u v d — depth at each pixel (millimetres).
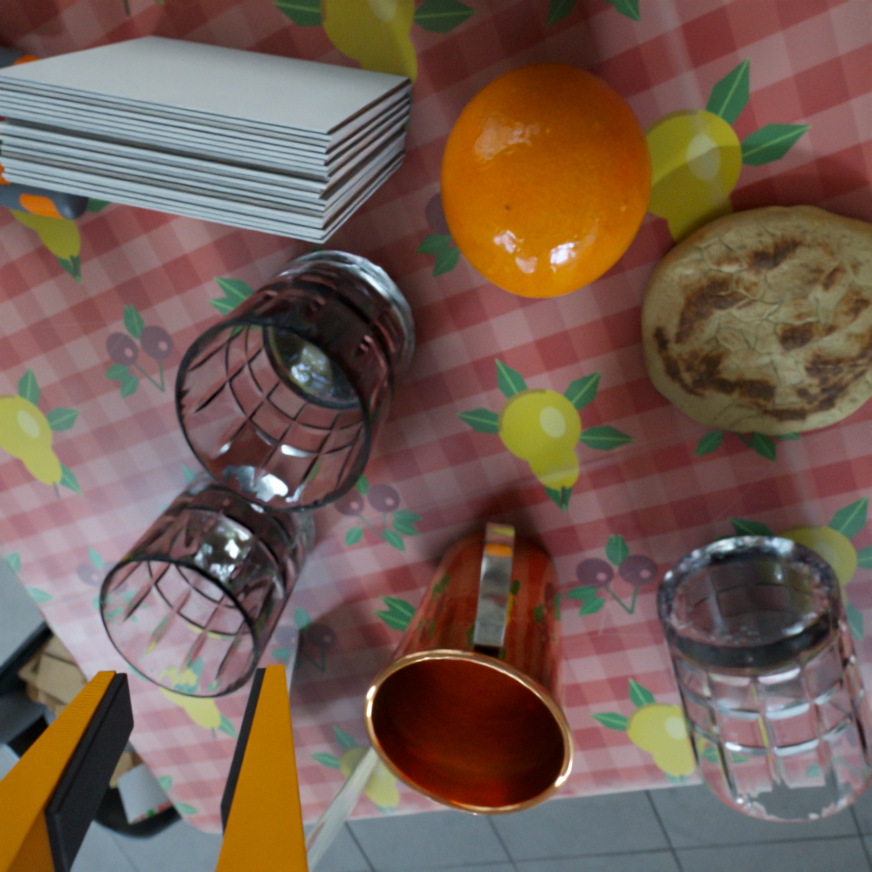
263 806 116
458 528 435
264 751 127
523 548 416
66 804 121
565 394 386
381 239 375
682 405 360
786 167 321
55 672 1013
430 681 419
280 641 504
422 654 343
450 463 418
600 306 364
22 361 459
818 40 301
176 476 467
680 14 308
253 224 272
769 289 328
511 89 282
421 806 538
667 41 313
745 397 348
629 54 318
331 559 465
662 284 340
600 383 379
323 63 348
